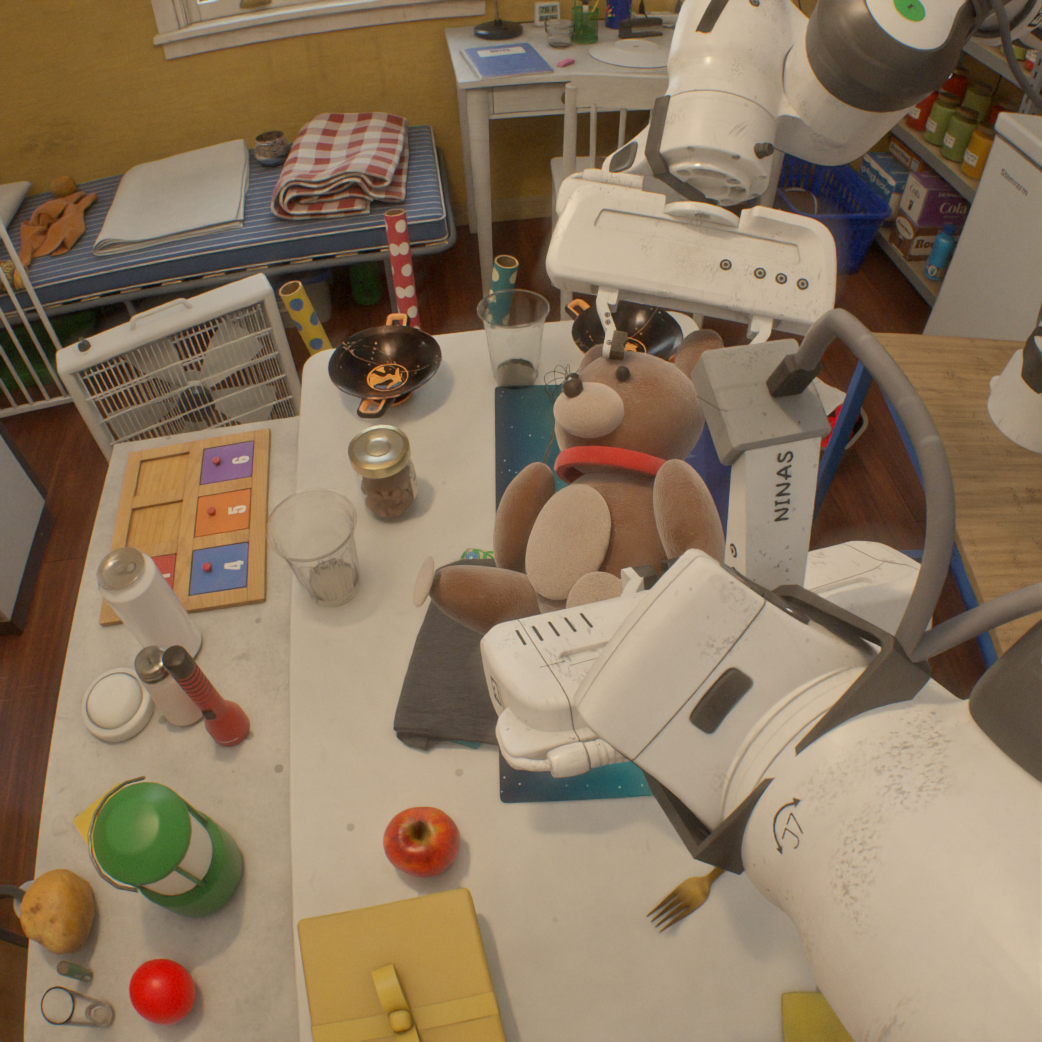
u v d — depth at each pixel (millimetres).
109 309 2289
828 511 1887
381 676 806
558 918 648
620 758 269
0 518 1611
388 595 871
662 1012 592
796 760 205
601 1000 600
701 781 228
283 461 1061
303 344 2335
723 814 229
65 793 751
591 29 2069
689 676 222
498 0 2151
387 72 2282
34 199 2246
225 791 761
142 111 2202
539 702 281
